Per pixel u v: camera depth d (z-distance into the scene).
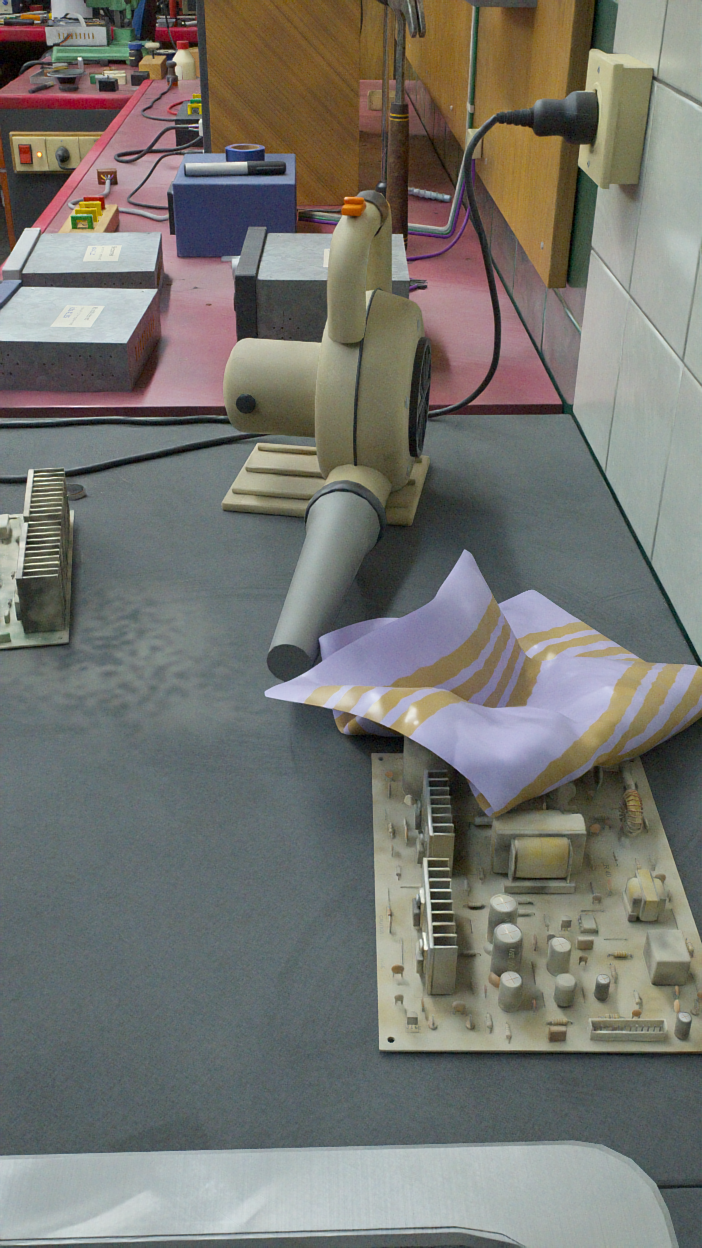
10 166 3.200
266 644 0.772
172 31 4.534
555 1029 0.503
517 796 0.574
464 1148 0.464
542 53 1.148
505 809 0.572
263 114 1.786
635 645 0.774
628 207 0.911
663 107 0.819
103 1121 0.475
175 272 1.536
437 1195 0.447
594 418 1.026
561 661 0.728
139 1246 0.431
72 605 0.812
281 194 1.558
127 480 0.981
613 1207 0.444
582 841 0.574
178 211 1.565
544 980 0.534
